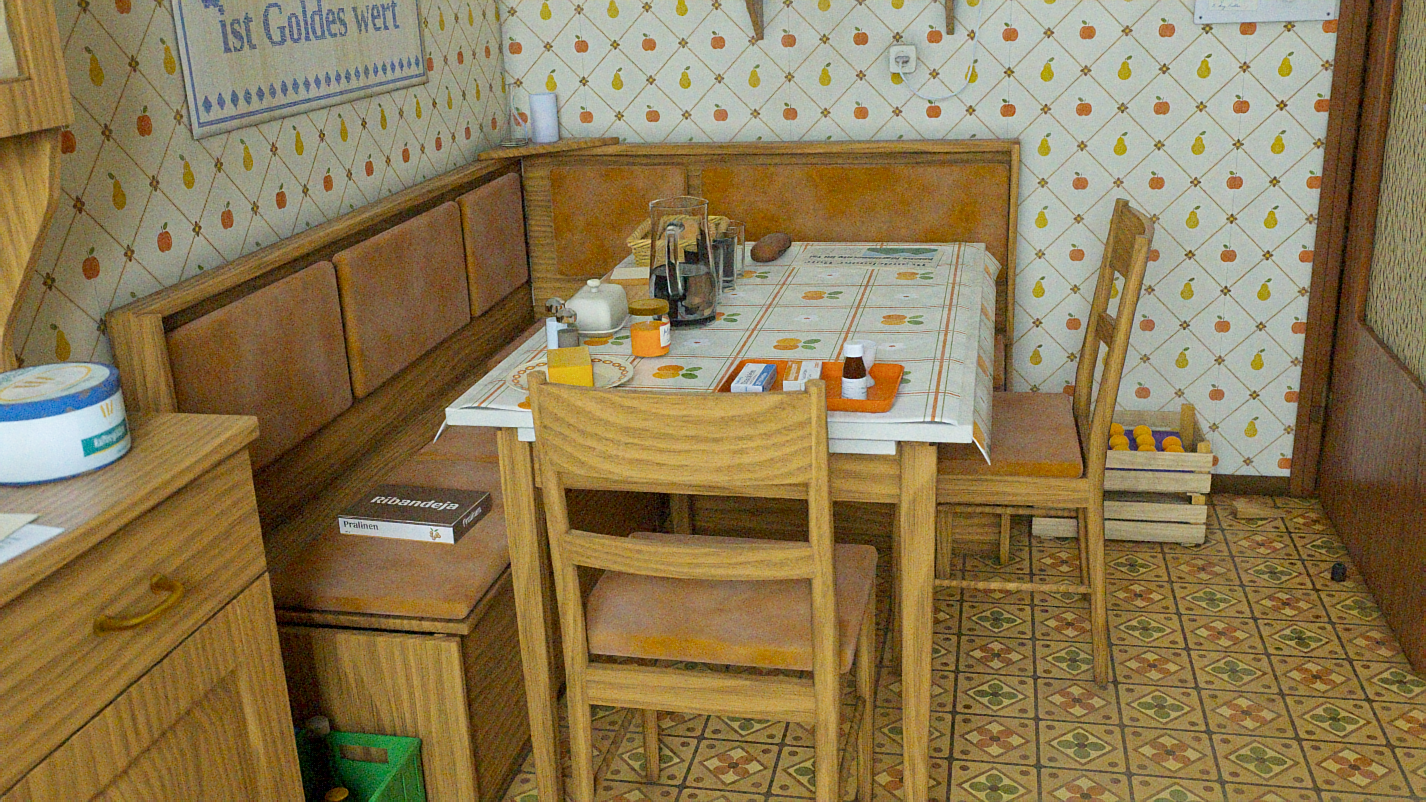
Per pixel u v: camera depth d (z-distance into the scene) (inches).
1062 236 128.14
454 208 116.84
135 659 52.00
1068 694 98.67
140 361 75.10
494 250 126.23
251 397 85.63
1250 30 118.95
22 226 56.86
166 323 79.07
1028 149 126.20
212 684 57.28
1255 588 113.39
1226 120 121.77
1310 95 119.64
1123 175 125.17
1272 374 128.24
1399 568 103.59
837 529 122.86
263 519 90.24
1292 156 121.59
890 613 111.73
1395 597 104.39
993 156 126.15
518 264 132.66
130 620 49.76
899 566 98.91
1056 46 122.74
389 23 108.35
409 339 108.47
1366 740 91.60
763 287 99.19
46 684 47.11
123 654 51.26
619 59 131.48
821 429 62.35
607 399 63.11
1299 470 130.27
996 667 102.74
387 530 86.03
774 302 94.83
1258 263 125.21
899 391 74.68
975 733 94.29
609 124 133.80
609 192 133.54
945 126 127.09
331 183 100.02
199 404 80.04
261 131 90.35
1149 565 118.31
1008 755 91.59
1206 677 100.16
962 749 92.49
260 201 90.48
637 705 72.09
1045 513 110.80
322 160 98.59
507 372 80.66
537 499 79.41
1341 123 119.53
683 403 62.12
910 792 80.01
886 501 74.61
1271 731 93.08
